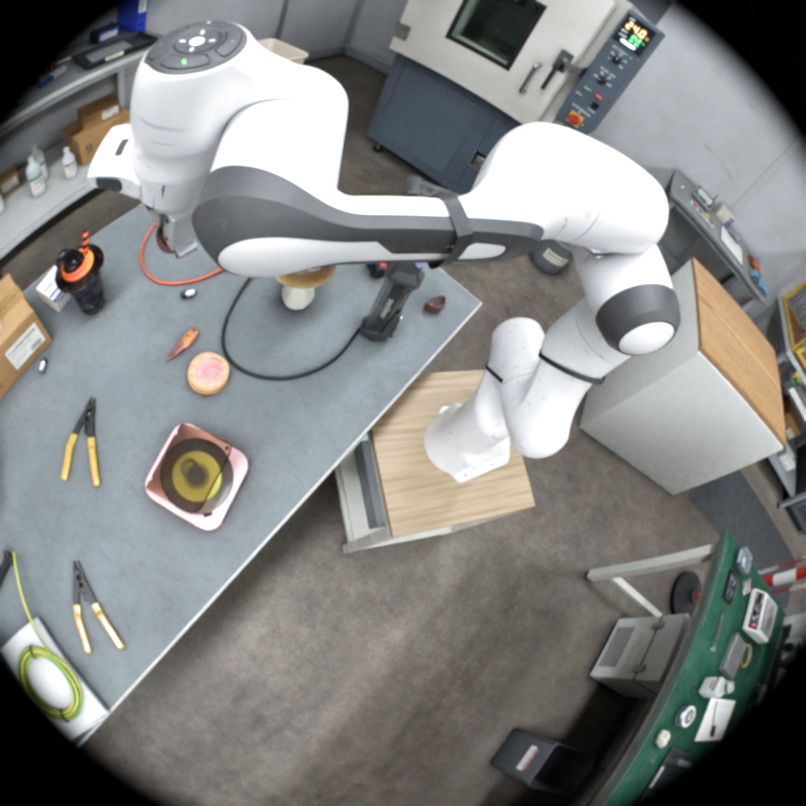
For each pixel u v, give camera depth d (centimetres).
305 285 68.7
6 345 50.4
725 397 134.6
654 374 152.4
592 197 30.5
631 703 141.4
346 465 138.3
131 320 70.5
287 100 24.2
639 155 228.7
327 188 25.5
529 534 164.0
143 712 92.2
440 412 104.9
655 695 117.8
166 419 66.1
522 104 153.8
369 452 131.8
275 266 27.2
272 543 134.4
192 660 108.1
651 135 212.1
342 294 87.2
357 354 82.5
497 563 155.0
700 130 184.6
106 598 50.5
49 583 47.1
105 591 50.9
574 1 101.8
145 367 68.2
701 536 194.7
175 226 36.8
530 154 28.9
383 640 131.0
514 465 106.4
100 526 55.0
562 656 144.9
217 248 25.0
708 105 167.6
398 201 27.0
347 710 116.0
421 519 93.6
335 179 27.7
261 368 75.4
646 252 39.5
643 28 96.5
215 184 23.3
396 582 141.3
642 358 167.7
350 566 139.1
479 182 30.8
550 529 167.7
